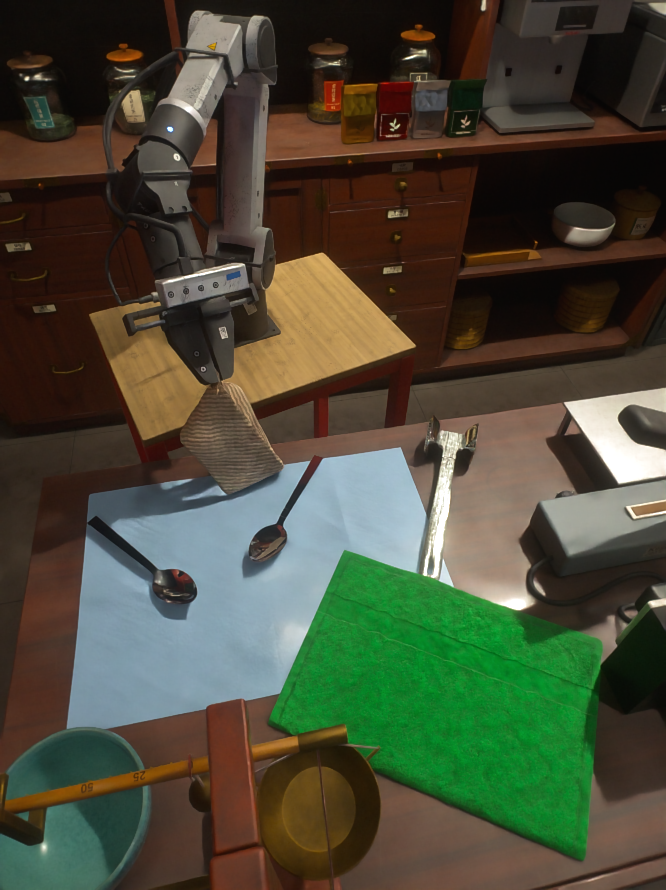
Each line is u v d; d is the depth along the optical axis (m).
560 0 1.376
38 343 1.713
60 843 0.492
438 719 0.563
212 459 0.707
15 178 1.373
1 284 1.562
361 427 2.031
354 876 0.486
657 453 0.737
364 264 1.746
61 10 1.470
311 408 2.092
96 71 1.577
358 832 0.415
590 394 2.159
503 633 0.622
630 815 0.518
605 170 2.103
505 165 2.011
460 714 0.566
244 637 0.623
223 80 0.688
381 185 1.578
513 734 0.554
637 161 2.076
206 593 0.657
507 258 1.884
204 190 1.492
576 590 0.666
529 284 2.409
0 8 1.443
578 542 0.650
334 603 0.642
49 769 0.504
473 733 0.555
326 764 0.447
